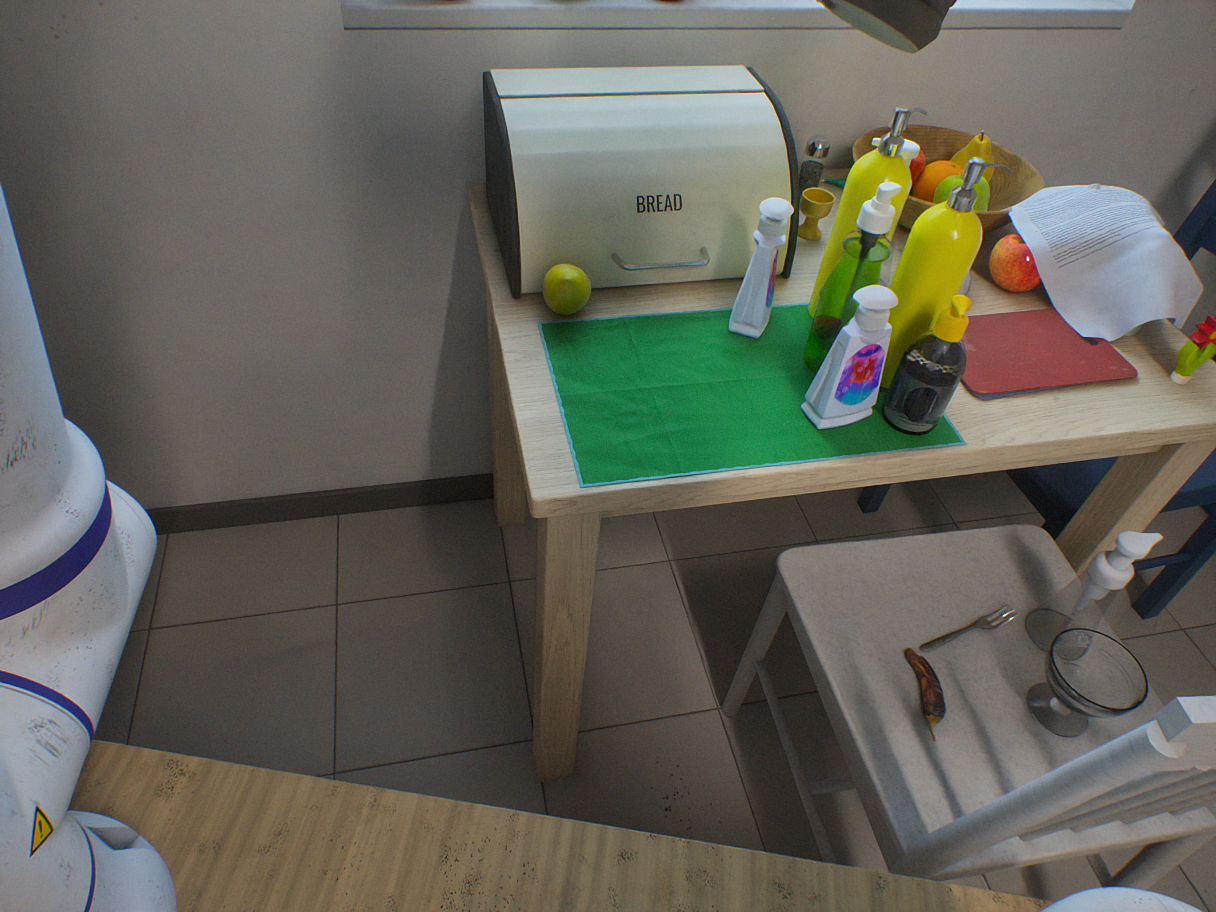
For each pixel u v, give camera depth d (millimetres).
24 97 1042
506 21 1096
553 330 985
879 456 871
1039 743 958
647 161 1006
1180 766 571
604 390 913
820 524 1777
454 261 1343
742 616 1595
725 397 920
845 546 1149
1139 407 959
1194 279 1008
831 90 1264
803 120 1291
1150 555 1779
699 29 1159
